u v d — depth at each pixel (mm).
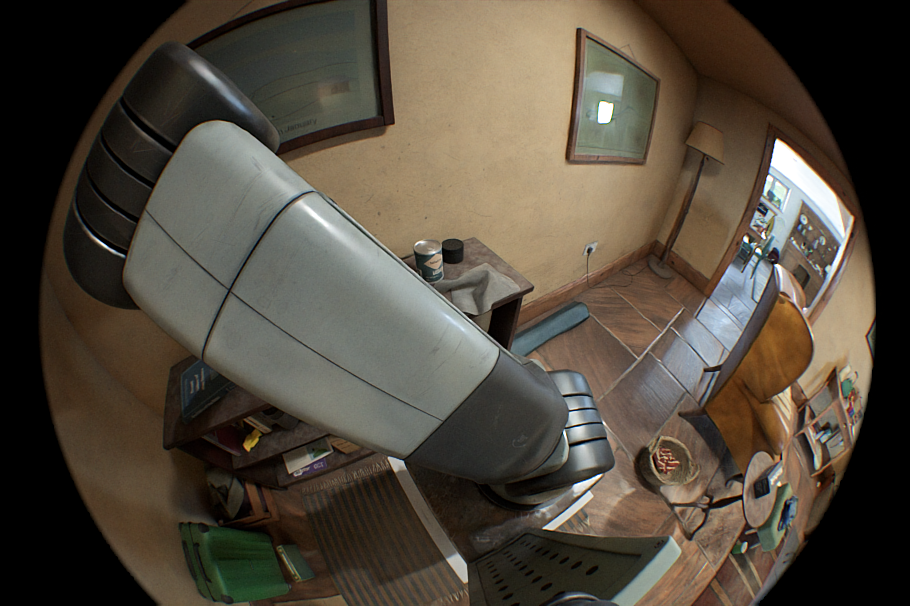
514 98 675
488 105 663
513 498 248
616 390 1362
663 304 1855
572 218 1286
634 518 829
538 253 1336
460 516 298
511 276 831
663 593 425
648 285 2028
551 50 556
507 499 272
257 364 66
